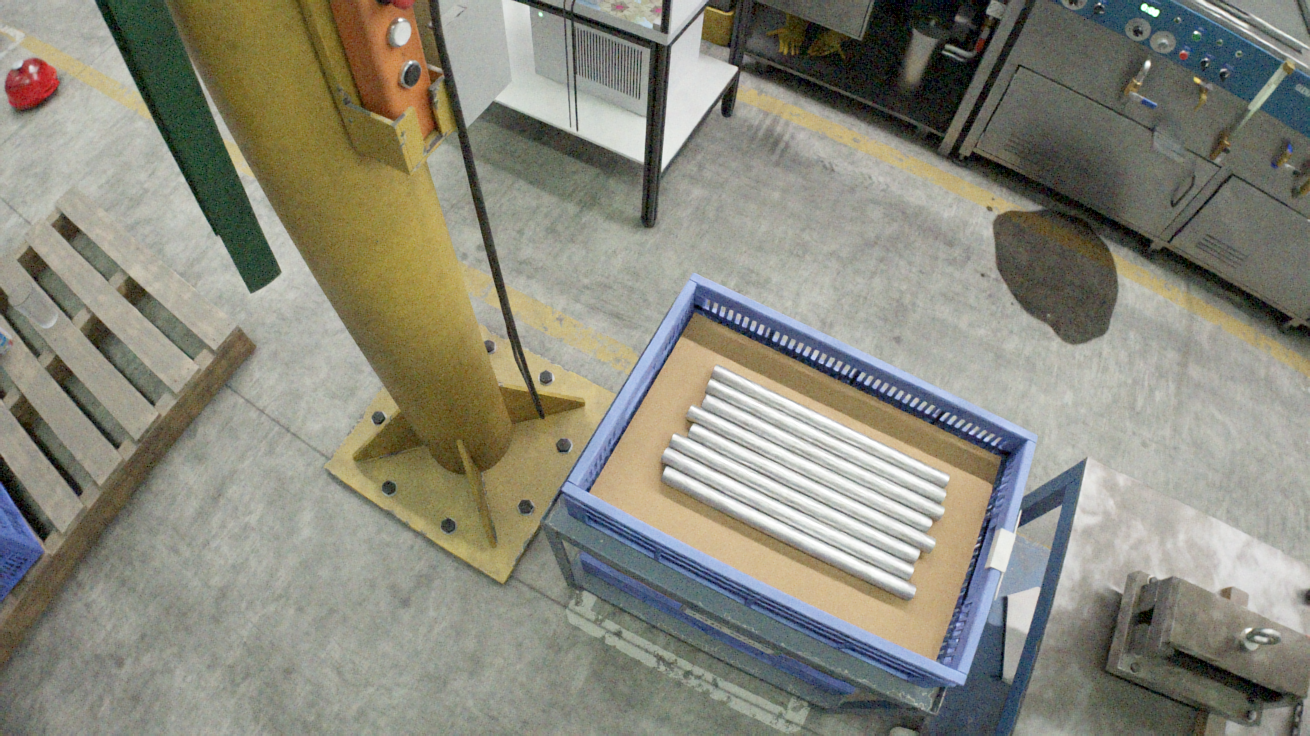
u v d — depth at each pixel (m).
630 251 2.077
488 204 2.144
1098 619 0.989
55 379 1.701
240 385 1.789
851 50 2.506
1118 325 2.026
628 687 1.467
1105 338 1.999
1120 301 2.075
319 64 0.648
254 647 1.441
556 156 2.256
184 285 1.795
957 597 0.947
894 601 0.944
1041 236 2.193
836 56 2.481
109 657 1.377
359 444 1.707
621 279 2.025
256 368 1.819
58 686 1.317
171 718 1.326
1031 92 1.970
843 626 0.854
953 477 1.045
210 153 0.659
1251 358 1.984
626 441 1.058
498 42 0.897
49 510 1.429
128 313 1.737
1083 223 2.237
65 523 1.418
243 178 2.167
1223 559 1.037
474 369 1.330
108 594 1.457
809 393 1.112
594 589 1.460
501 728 1.402
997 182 2.307
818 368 1.214
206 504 1.610
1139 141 1.880
